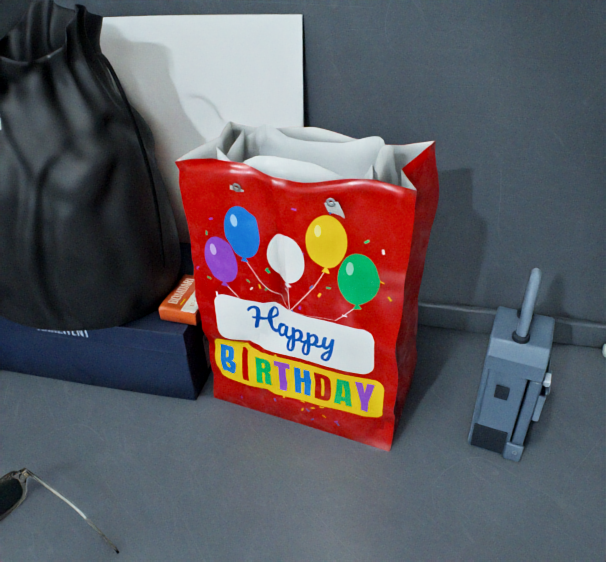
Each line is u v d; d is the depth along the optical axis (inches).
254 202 20.33
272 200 20.01
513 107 24.24
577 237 26.94
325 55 25.03
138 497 23.77
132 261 23.83
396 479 23.94
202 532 22.35
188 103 27.47
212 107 27.26
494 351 21.78
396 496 23.29
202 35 25.63
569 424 25.83
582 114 23.60
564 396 27.23
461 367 29.17
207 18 25.18
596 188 25.30
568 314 29.57
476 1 22.17
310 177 19.49
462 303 30.91
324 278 20.82
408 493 23.37
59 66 21.63
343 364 22.97
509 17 22.18
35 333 27.66
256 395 26.70
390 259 19.48
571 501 22.56
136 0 25.69
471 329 31.20
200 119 27.73
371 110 25.95
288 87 25.81
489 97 24.26
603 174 24.84
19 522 22.83
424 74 24.42
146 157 22.42
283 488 23.83
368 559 21.15
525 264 28.52
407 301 24.23
